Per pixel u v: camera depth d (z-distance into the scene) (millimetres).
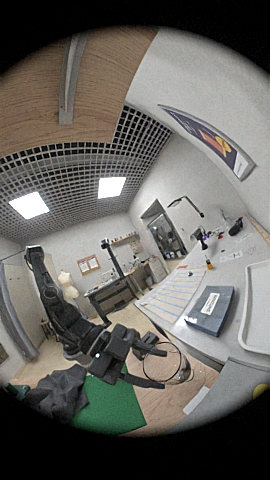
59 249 1972
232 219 844
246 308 85
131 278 2437
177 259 3280
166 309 327
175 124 467
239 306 116
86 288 1899
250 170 146
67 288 1420
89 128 92
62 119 52
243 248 320
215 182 894
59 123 55
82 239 2376
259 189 155
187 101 93
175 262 3192
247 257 247
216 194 948
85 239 2415
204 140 339
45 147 707
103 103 57
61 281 1405
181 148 1057
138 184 2216
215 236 825
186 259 816
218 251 528
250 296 107
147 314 349
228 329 84
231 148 157
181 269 677
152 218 5654
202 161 909
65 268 1866
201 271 464
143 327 923
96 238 2569
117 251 2681
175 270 728
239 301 130
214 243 703
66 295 1342
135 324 1044
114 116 87
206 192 1068
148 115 633
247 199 411
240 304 119
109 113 78
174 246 3440
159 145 1238
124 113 807
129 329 120
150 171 1833
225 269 319
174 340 523
